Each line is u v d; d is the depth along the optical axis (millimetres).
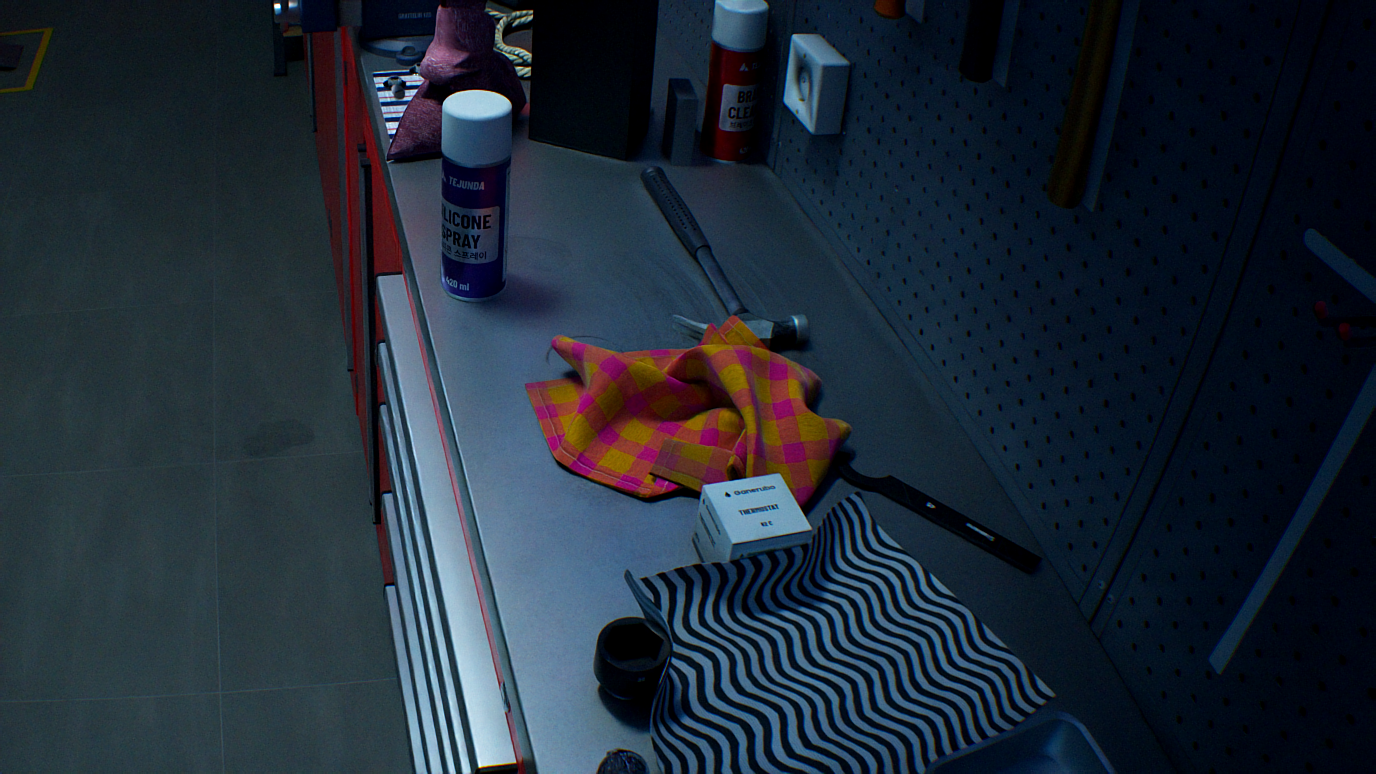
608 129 1464
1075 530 857
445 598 1009
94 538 2300
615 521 964
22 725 1914
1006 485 966
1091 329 831
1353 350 551
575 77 1449
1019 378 941
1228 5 632
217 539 2304
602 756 773
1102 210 837
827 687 809
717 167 1464
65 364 2768
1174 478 728
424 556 1179
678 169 1459
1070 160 799
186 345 2829
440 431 1187
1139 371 770
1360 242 542
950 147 1030
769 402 1016
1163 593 736
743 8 1367
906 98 1103
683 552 932
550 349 1158
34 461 2486
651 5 1415
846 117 1240
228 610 2152
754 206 1385
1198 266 694
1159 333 744
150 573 2226
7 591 2175
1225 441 670
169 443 2539
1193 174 692
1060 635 828
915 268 1118
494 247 1196
